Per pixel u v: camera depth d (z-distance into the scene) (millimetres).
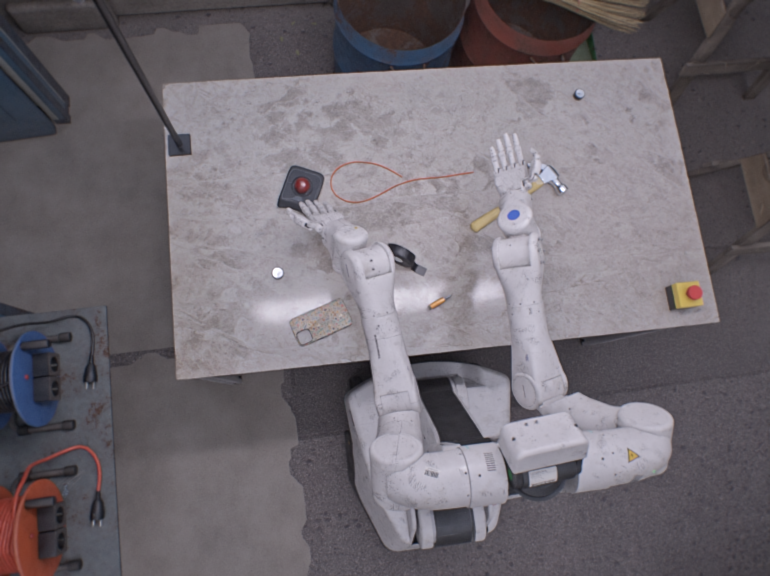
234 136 1529
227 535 2036
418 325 1474
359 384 1909
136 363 2121
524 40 1950
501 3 2390
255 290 1455
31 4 2185
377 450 954
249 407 2126
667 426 975
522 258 1182
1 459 1468
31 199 2202
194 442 2086
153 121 2304
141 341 2138
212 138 1522
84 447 1483
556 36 2384
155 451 2068
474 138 1588
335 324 1445
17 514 1205
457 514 1671
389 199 1532
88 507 1465
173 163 1500
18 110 2044
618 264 1554
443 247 1520
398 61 1935
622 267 1553
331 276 1479
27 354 1320
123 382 2104
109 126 2284
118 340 2131
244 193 1501
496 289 1511
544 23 2407
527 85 1634
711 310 1552
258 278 1462
